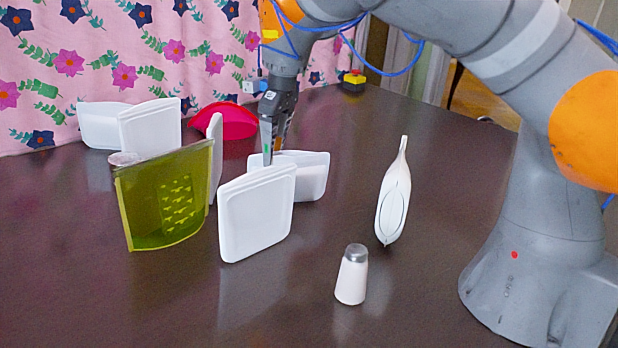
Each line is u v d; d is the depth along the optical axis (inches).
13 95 47.71
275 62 37.95
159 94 59.28
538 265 30.88
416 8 22.51
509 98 26.59
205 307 32.75
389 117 69.89
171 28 57.08
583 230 30.23
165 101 47.87
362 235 42.10
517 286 31.88
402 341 31.53
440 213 46.63
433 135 64.96
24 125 49.58
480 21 23.33
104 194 44.54
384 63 133.31
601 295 30.17
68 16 48.61
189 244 38.85
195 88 62.94
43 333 29.72
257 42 67.85
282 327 31.71
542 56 24.46
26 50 47.44
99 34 51.70
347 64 83.50
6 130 48.77
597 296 30.34
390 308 34.20
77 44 50.16
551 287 30.96
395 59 130.46
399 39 127.85
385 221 38.68
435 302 35.18
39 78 49.05
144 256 37.04
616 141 24.72
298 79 76.14
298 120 65.71
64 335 29.70
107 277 34.61
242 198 35.27
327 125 64.96
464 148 61.79
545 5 24.00
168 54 58.24
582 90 24.62
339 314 33.23
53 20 47.97
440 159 58.07
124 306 32.23
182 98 61.64
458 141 63.78
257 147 56.69
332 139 60.78
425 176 53.59
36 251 36.54
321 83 80.56
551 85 24.92
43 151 51.15
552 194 31.15
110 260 36.30
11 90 47.41
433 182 52.44
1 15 44.57
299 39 36.99
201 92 63.75
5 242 37.20
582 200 31.19
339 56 81.80
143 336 30.10
